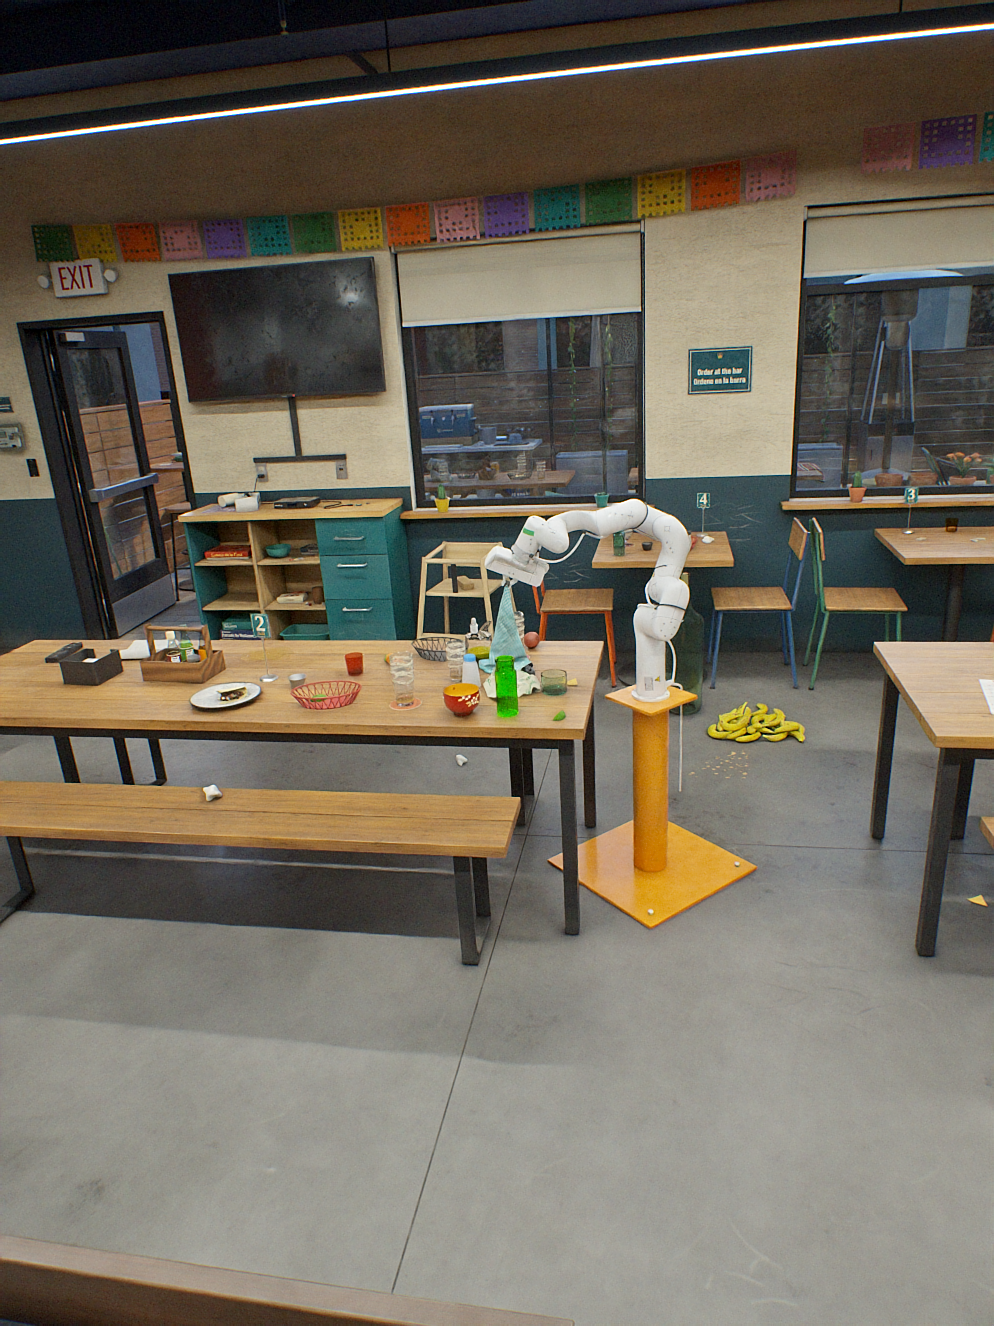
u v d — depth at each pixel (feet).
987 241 14.424
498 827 8.604
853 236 14.743
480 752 13.687
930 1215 6.114
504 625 9.809
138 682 10.262
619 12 11.775
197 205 16.263
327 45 12.363
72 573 19.401
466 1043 7.926
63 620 19.884
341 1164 6.793
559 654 10.348
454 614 18.159
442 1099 7.340
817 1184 6.398
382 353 16.304
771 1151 6.684
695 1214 6.234
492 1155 6.797
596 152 14.824
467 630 18.230
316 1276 5.959
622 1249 6.021
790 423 15.757
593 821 11.305
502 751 13.676
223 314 16.530
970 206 14.309
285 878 10.641
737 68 14.058
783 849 10.623
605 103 14.552
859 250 14.798
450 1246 6.112
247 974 8.995
